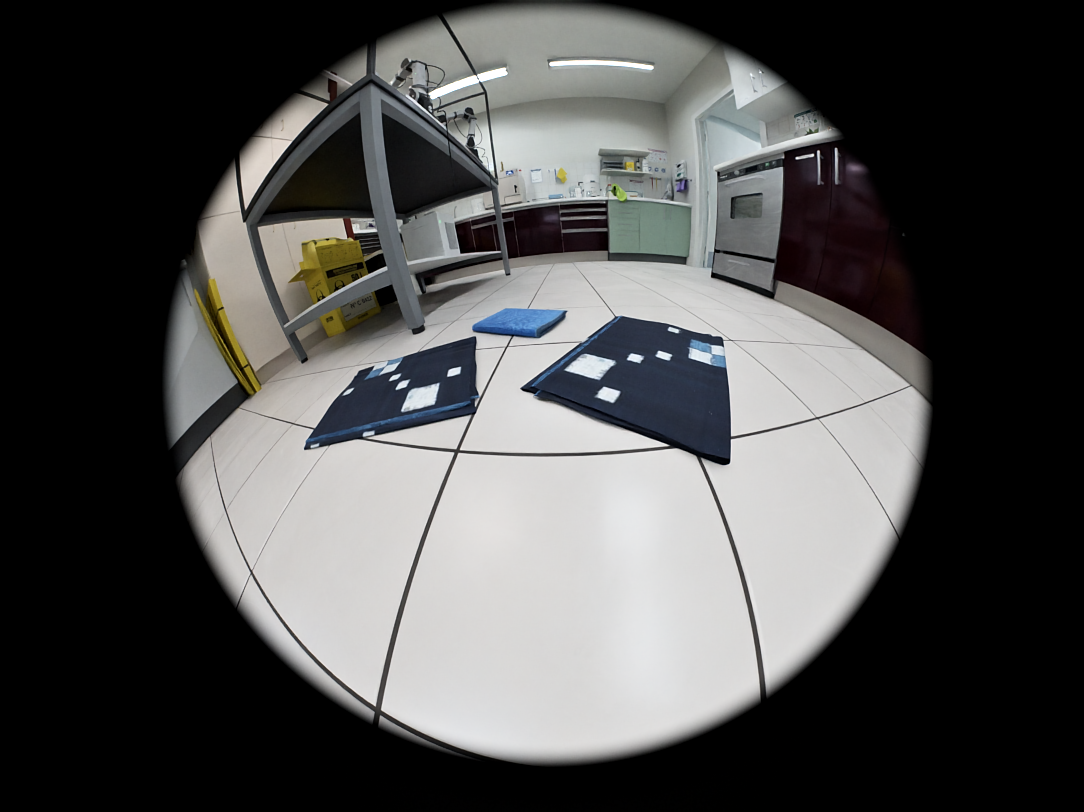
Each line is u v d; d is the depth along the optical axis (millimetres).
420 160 601
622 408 214
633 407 214
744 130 964
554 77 891
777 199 436
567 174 2086
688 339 338
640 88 928
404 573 96
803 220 355
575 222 2138
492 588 95
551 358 337
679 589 78
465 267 2584
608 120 1477
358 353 541
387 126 280
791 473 111
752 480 123
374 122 177
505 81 899
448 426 230
